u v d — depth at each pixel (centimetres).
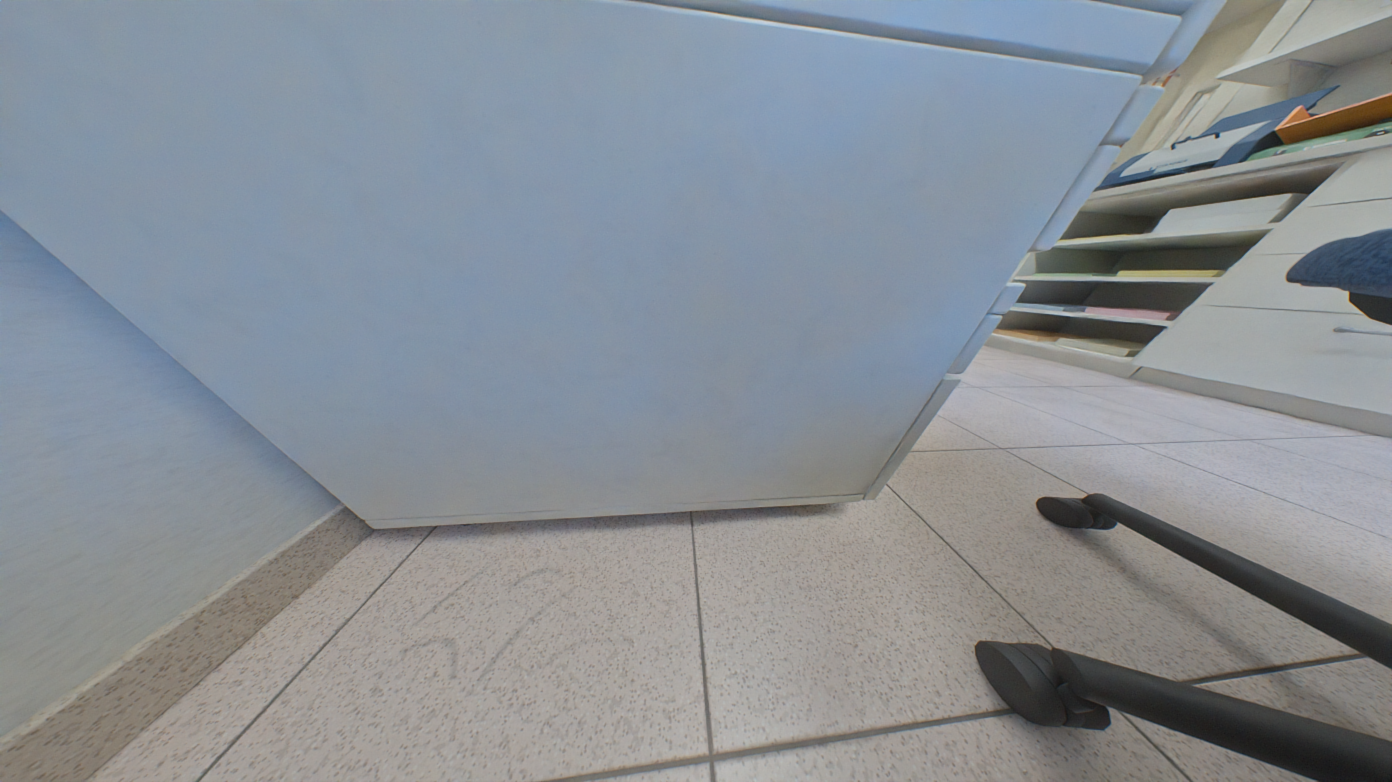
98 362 17.6
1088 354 111.1
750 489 31.1
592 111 12.8
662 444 25.7
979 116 14.2
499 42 11.4
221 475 22.5
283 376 18.6
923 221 16.8
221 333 16.7
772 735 19.5
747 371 21.9
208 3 10.2
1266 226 78.1
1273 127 83.0
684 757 18.5
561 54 11.7
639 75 12.3
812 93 13.1
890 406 25.7
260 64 11.1
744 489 31.0
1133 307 131.4
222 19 10.5
